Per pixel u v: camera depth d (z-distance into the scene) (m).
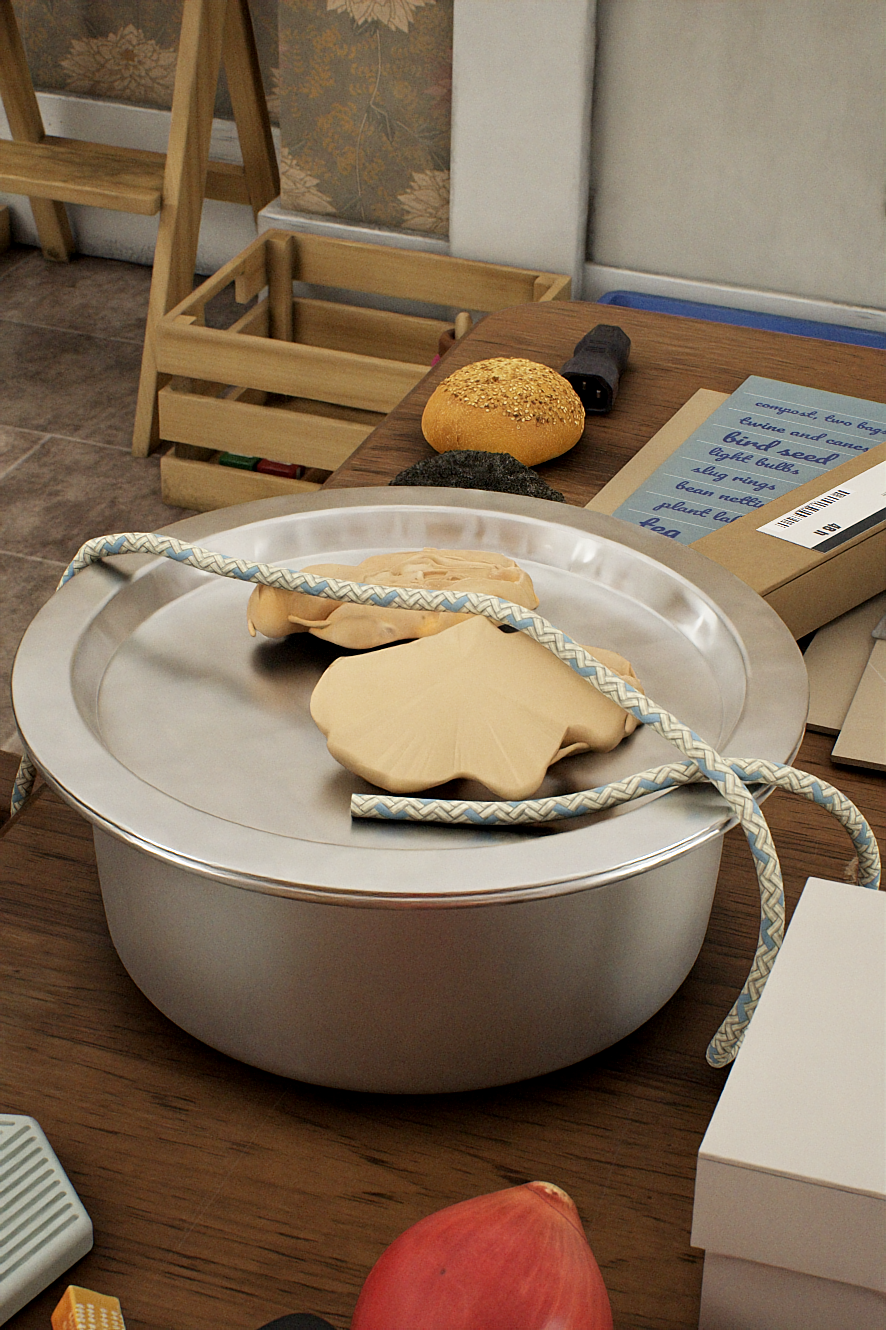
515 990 0.874
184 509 2.895
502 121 2.883
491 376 1.304
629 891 0.879
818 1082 0.757
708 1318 0.762
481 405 1.289
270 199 3.253
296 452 2.816
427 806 0.869
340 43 2.960
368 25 2.939
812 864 1.029
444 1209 0.768
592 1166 0.884
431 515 1.026
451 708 0.888
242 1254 0.846
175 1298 0.829
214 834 0.841
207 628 0.974
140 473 2.964
